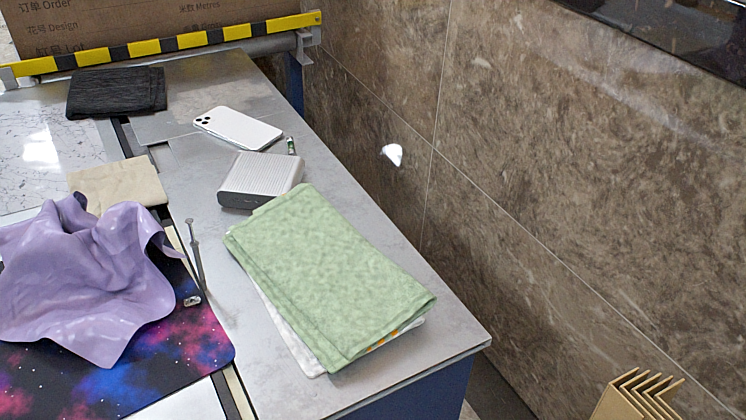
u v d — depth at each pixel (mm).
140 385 610
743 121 636
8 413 583
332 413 593
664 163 739
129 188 865
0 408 587
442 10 1061
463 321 690
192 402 599
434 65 1136
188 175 901
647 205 781
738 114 639
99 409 588
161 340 655
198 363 632
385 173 1482
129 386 609
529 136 950
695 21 641
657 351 843
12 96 1075
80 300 692
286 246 737
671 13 662
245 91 1115
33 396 598
